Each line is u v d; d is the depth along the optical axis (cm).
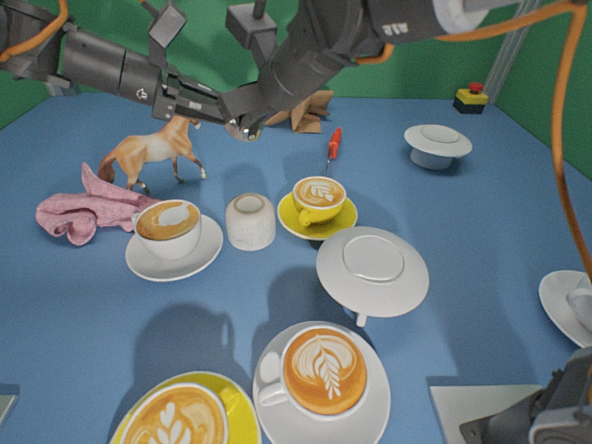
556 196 66.1
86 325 41.3
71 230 52.4
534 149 81.3
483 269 50.5
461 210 61.6
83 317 42.1
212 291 45.8
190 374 35.1
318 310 44.0
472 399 35.2
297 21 25.5
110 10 86.3
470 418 33.7
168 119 35.2
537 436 22.8
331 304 44.8
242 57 95.3
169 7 32.9
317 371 31.7
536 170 73.6
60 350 38.7
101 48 33.7
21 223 55.1
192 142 78.6
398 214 60.1
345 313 43.8
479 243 54.9
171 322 41.9
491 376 37.9
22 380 36.0
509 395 35.6
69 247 51.3
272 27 34.0
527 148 81.6
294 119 81.3
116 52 34.5
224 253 51.4
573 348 40.9
